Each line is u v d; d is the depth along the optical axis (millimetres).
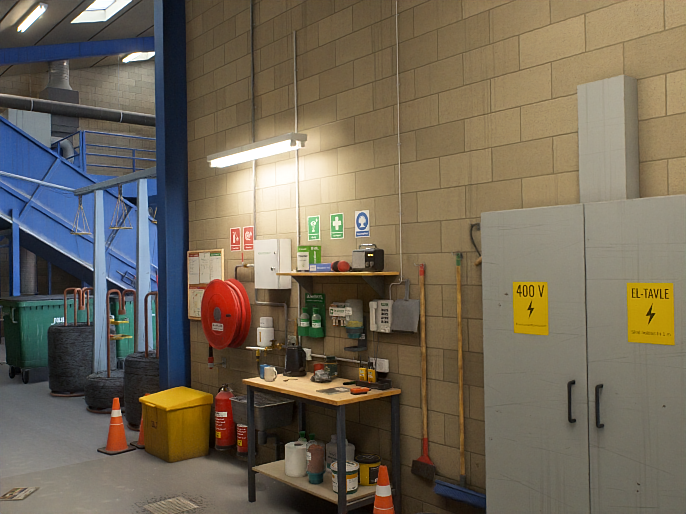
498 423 3487
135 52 16844
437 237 4203
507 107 3794
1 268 17589
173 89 6870
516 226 3394
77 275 13095
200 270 6532
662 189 3133
